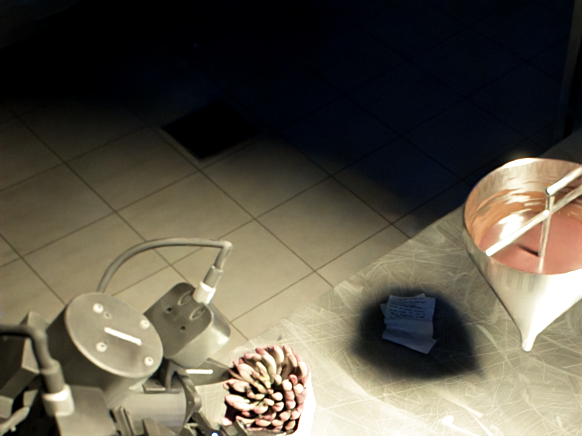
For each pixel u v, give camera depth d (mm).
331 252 2306
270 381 680
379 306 963
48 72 2795
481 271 675
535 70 2794
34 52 2859
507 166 716
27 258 2294
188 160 2542
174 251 2311
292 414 659
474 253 667
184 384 587
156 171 2511
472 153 2552
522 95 2717
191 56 2857
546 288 649
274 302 2196
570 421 862
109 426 370
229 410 693
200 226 2371
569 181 662
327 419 868
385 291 977
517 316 739
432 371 904
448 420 865
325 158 2546
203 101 2713
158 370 567
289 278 2248
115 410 492
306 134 2615
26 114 2665
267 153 2561
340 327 944
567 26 2937
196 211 2408
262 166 2525
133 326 502
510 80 2765
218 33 2936
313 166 2524
